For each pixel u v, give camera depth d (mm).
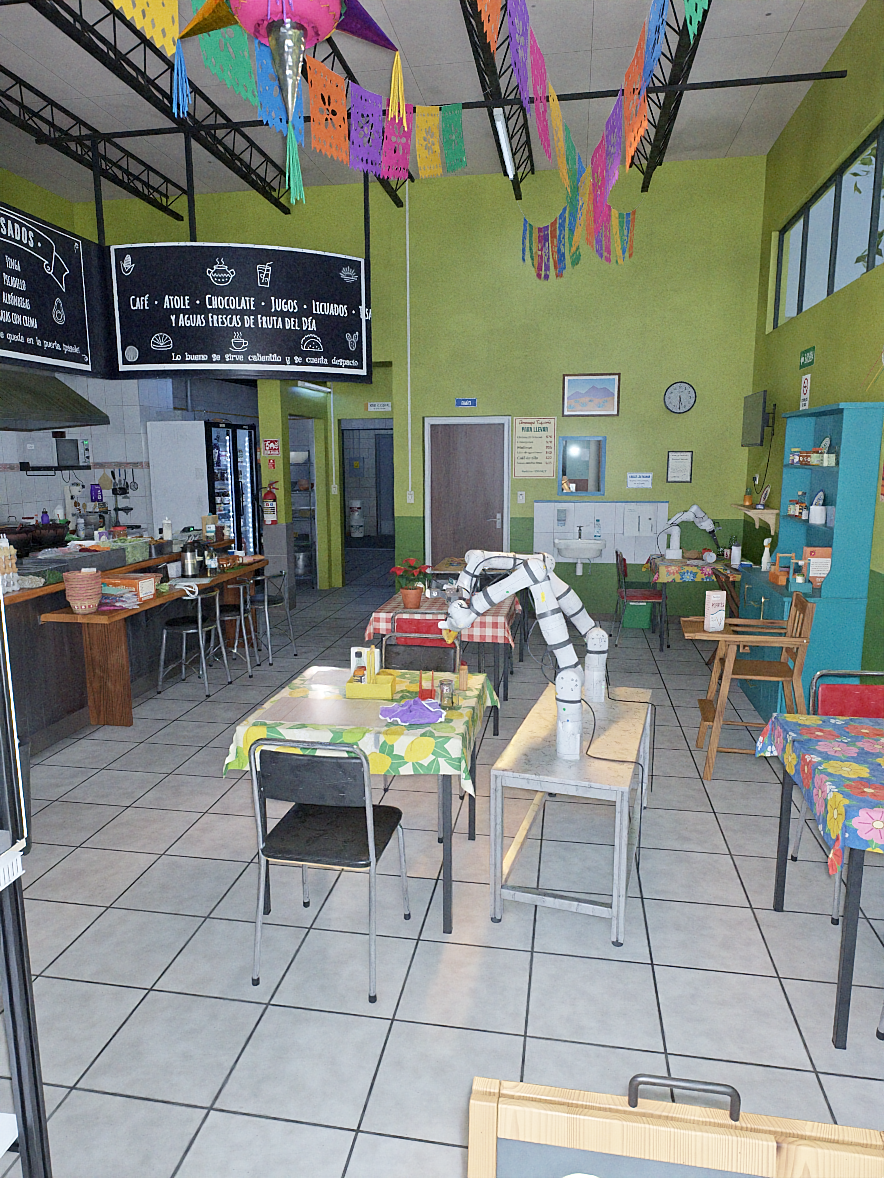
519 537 7916
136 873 3200
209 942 2745
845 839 2093
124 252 5898
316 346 6212
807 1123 935
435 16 4717
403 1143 1941
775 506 6351
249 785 4043
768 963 2614
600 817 3666
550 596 2841
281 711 2891
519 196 7270
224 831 3552
